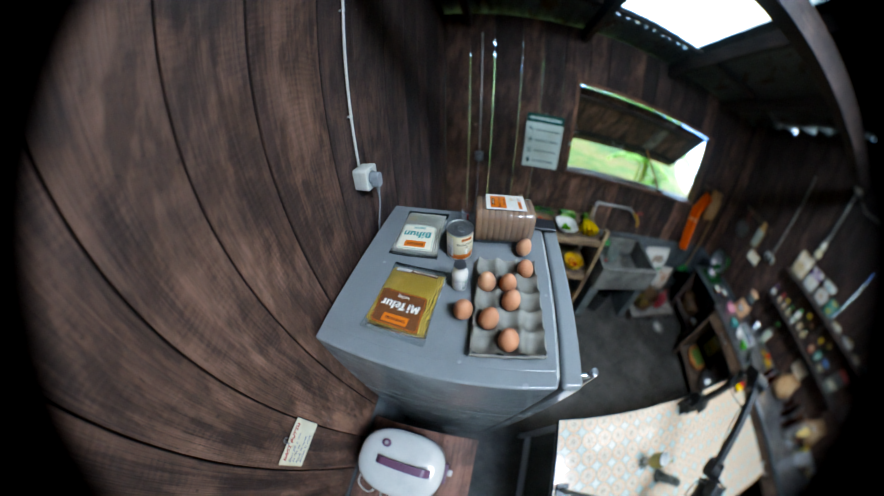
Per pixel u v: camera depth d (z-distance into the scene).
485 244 0.656
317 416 0.409
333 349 0.419
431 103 1.207
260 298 0.295
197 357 0.139
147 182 0.079
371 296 0.507
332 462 0.413
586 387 1.359
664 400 0.989
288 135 0.326
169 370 0.084
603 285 1.608
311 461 0.325
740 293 0.815
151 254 0.090
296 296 0.397
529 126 1.496
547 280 0.540
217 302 0.198
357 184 0.597
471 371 0.369
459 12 1.119
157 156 0.087
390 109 0.732
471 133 1.634
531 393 0.348
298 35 0.255
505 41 1.160
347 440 0.532
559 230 1.606
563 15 0.912
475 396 0.408
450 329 0.444
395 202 0.916
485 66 1.304
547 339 0.411
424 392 0.468
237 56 0.158
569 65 1.146
